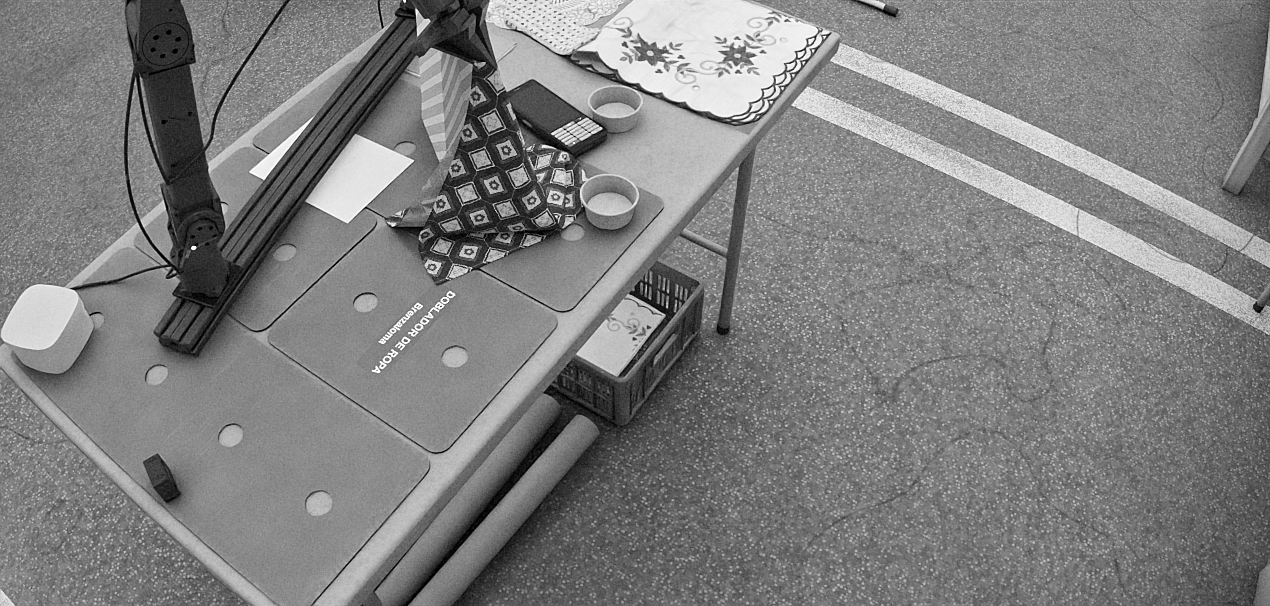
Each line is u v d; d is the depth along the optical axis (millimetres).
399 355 1104
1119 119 2559
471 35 1013
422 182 1281
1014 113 2548
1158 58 2771
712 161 1318
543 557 1731
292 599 913
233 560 935
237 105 2519
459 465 1021
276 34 2728
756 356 2020
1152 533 1754
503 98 1080
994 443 1891
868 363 2013
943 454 1875
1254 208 2354
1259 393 1966
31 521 1717
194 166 974
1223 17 2974
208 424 1037
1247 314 2113
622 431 1902
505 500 1744
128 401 1052
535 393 1100
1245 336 2071
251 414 1048
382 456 1021
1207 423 1917
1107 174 2407
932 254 2209
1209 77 2729
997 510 1795
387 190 1271
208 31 2751
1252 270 2207
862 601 1682
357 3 2822
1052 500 1807
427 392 1073
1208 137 2535
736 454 1874
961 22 2818
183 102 912
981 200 2326
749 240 2223
